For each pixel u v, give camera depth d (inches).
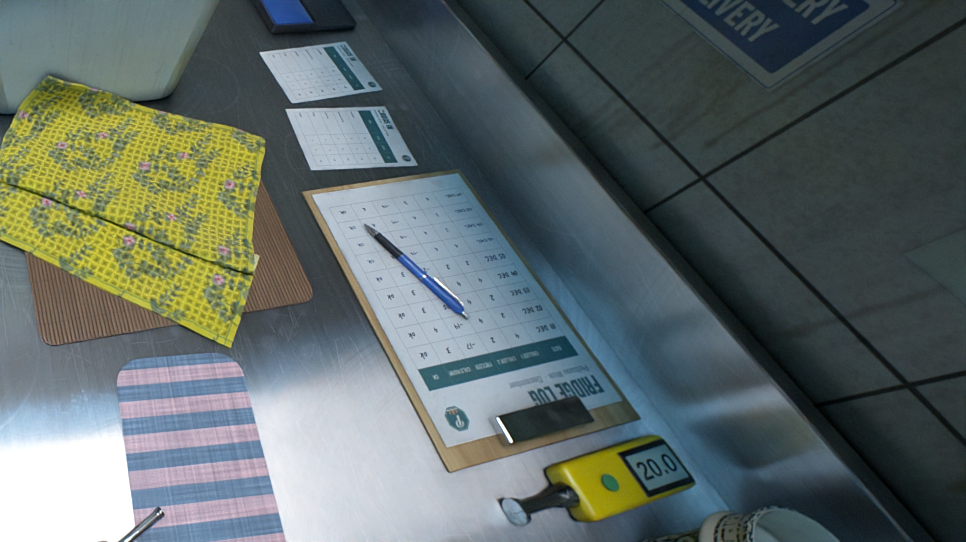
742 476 18.90
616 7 21.77
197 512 17.61
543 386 21.03
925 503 15.89
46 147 24.92
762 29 17.83
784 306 18.21
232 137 26.43
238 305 21.61
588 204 22.61
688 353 19.95
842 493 16.63
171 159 25.34
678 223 20.73
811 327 17.67
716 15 18.88
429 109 29.45
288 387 20.25
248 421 19.36
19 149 24.41
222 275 22.28
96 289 21.53
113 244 22.59
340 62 30.86
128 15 22.12
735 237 19.19
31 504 17.34
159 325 20.95
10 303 21.01
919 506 16.00
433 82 29.40
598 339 22.65
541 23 24.68
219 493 17.98
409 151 27.53
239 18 32.23
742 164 18.76
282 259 23.14
